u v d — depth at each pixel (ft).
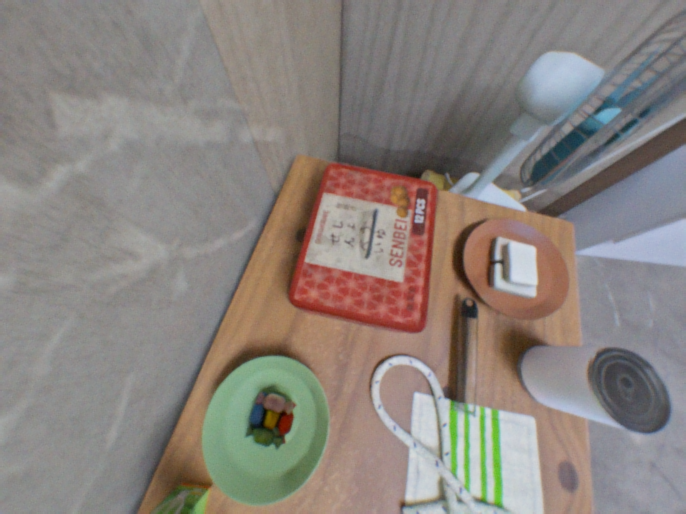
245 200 1.280
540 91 1.445
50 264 0.536
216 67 0.845
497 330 1.237
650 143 2.197
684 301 3.241
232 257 1.309
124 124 0.606
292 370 1.068
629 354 0.880
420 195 1.161
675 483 2.536
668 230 2.551
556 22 1.681
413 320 0.953
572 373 0.904
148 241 0.767
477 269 1.313
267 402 0.988
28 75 0.431
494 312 1.269
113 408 0.809
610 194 3.046
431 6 1.782
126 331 0.777
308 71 1.627
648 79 1.817
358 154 3.327
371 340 1.199
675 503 2.477
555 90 1.403
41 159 0.477
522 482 1.017
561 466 1.045
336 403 1.099
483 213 1.480
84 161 0.546
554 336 1.236
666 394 0.832
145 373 0.910
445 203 1.496
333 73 2.182
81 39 0.486
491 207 1.497
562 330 1.248
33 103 0.446
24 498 0.615
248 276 1.291
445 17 1.816
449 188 2.820
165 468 0.996
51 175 0.498
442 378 1.150
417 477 1.009
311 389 1.047
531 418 1.102
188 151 0.825
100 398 0.751
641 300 3.225
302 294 0.974
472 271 1.296
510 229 1.392
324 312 0.956
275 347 1.173
